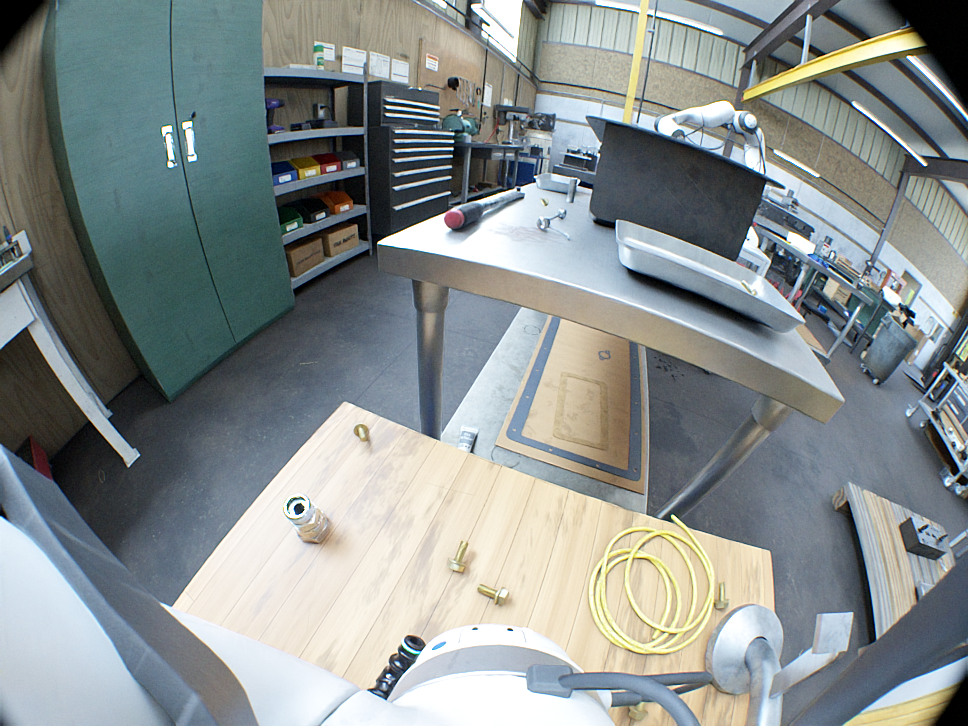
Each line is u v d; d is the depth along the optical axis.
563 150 6.019
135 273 0.784
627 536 0.293
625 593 0.248
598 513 0.313
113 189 0.560
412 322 1.689
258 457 1.003
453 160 3.588
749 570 0.249
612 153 0.433
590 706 0.054
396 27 1.652
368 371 1.380
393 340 1.559
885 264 3.281
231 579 0.224
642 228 0.411
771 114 3.265
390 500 0.311
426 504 0.312
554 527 0.301
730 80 3.364
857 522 0.709
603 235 0.474
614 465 0.773
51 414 0.729
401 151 1.946
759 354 0.247
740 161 4.339
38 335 0.427
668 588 0.244
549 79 4.975
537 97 5.372
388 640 0.212
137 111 0.480
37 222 0.445
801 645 0.509
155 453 0.929
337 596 0.234
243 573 0.231
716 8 1.946
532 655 0.077
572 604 0.243
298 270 1.805
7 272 0.257
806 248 1.452
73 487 0.704
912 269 2.728
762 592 0.227
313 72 1.126
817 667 0.067
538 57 4.799
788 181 3.960
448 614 0.234
